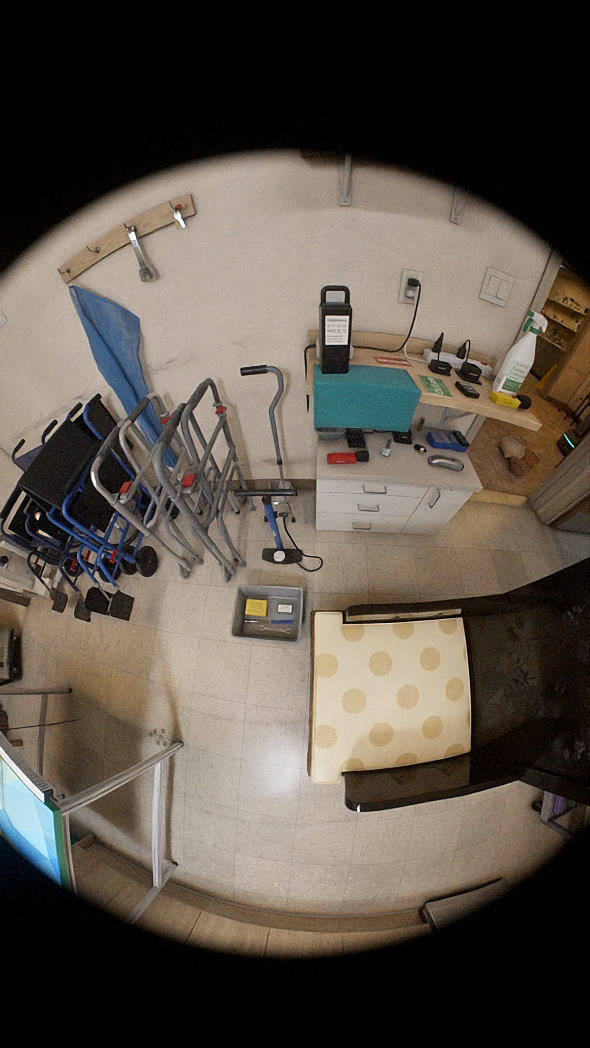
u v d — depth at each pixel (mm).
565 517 1035
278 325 601
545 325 254
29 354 474
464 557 1177
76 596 1299
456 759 473
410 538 1266
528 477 1410
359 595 1155
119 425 628
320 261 385
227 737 898
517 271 220
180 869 515
